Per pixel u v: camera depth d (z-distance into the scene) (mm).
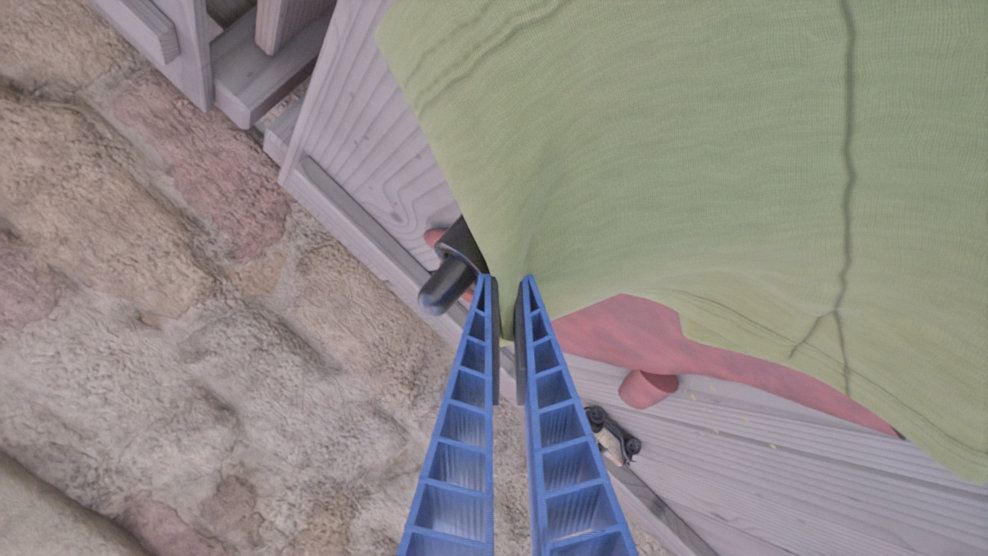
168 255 692
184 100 714
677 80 134
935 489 259
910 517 293
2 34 652
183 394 716
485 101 136
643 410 433
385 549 786
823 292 160
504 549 830
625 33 131
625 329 309
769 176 132
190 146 712
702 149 138
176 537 685
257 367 720
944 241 125
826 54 115
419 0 131
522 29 130
